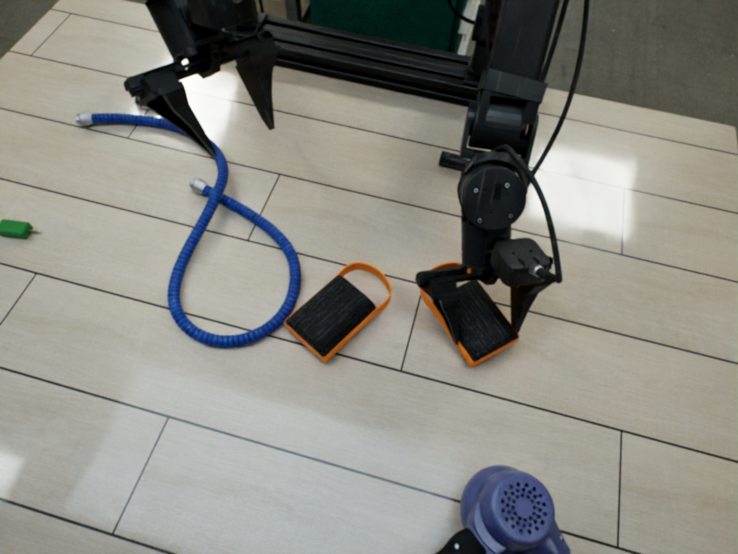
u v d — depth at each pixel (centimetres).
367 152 83.5
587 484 59.2
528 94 52.9
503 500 49.6
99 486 57.2
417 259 73.6
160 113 53.8
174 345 65.8
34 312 67.4
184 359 64.9
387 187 80.0
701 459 61.1
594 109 90.5
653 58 242.9
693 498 58.9
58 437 59.7
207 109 87.1
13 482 57.1
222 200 75.9
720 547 56.4
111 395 62.3
